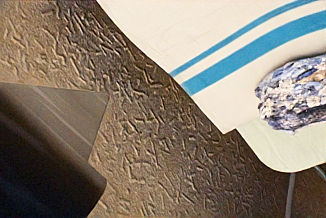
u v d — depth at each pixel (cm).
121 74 57.2
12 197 5.8
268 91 49.1
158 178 56.1
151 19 50.8
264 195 71.2
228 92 53.5
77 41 53.7
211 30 50.1
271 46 49.6
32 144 6.0
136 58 60.1
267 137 55.7
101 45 56.3
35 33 49.8
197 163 62.2
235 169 67.9
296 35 48.5
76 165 6.3
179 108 63.1
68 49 52.4
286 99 47.6
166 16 50.3
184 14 49.8
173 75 53.8
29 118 6.2
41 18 51.0
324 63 46.7
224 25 49.5
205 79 53.2
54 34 51.6
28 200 5.8
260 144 56.4
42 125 6.4
